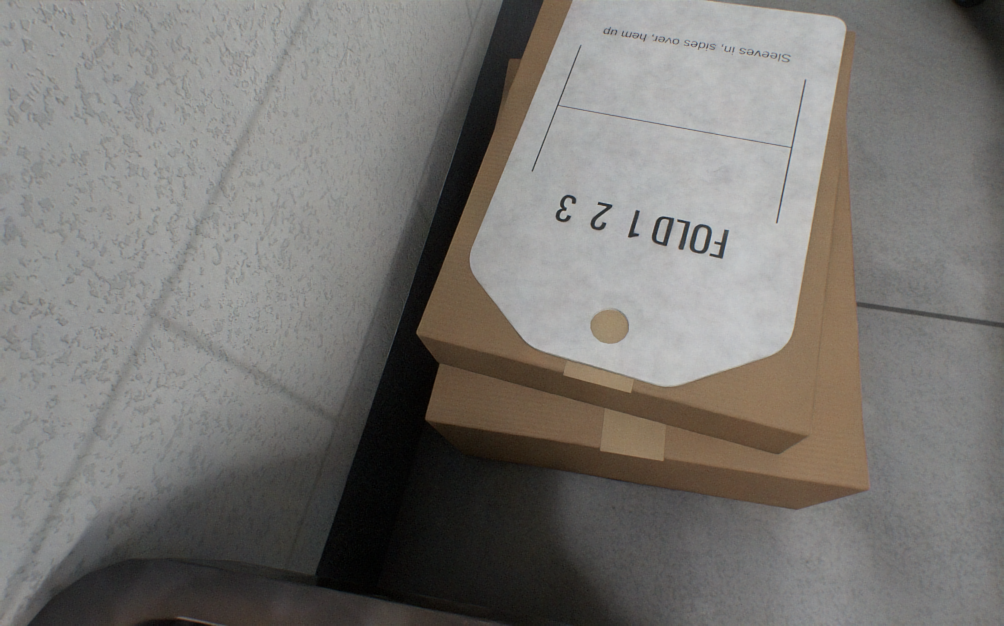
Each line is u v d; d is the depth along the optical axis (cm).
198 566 21.7
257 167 30.7
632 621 54.0
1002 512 54.0
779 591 53.5
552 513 58.6
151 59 23.6
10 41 18.6
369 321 46.7
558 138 48.6
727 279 41.6
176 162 25.6
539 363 41.2
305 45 33.1
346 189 39.9
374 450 51.7
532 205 46.2
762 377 38.9
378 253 46.3
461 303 43.9
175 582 21.5
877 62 76.6
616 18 53.4
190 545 30.4
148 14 23.2
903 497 55.5
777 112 47.0
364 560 53.6
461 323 43.2
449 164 59.0
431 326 43.4
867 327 62.5
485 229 45.8
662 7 53.3
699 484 51.4
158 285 25.7
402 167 48.2
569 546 57.2
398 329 52.6
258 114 30.2
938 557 53.2
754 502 56.1
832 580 53.4
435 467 62.0
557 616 54.9
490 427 46.8
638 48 51.6
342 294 41.7
